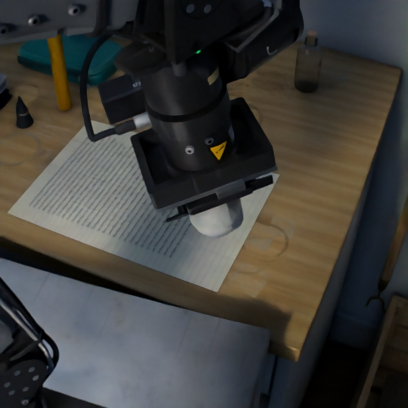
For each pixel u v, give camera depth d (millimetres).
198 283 699
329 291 986
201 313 629
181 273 709
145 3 337
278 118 910
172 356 593
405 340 1434
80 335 608
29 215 772
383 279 1327
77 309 630
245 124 508
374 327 1513
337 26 1020
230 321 622
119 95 496
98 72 960
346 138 880
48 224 761
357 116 917
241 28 401
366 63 1023
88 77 953
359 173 828
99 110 925
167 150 461
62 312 627
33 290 646
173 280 703
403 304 1340
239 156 466
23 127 895
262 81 977
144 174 474
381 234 1307
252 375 578
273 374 778
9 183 815
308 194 799
